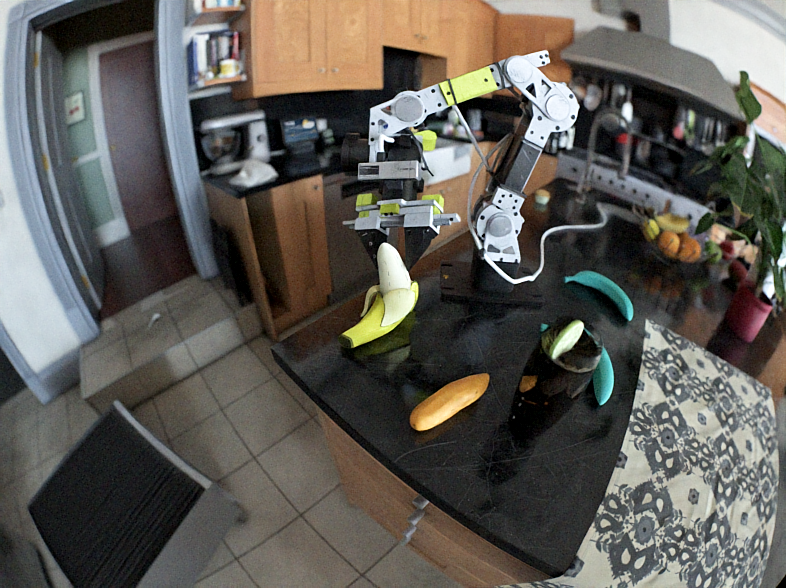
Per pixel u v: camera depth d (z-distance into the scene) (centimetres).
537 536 22.6
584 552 19.3
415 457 32.5
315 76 148.1
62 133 121.8
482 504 26.9
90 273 147.5
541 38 220.2
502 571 35.6
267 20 111.5
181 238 237.4
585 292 59.7
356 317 53.6
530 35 225.8
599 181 205.8
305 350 46.8
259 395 139.3
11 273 75.6
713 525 13.3
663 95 163.9
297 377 43.0
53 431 88.9
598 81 204.9
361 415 37.5
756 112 22.0
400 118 43.2
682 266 71.1
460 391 36.1
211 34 106.8
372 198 49.7
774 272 26.6
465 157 236.6
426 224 44.0
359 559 78.6
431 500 29.8
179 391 134.9
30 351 91.8
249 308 162.2
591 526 21.8
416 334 50.2
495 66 37.3
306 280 169.1
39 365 98.0
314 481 105.1
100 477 57.8
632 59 144.2
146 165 239.4
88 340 125.0
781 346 33.6
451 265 66.6
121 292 168.8
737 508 12.5
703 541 12.4
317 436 123.1
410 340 49.1
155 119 226.3
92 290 143.3
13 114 48.9
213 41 109.9
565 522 23.2
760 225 28.0
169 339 136.6
